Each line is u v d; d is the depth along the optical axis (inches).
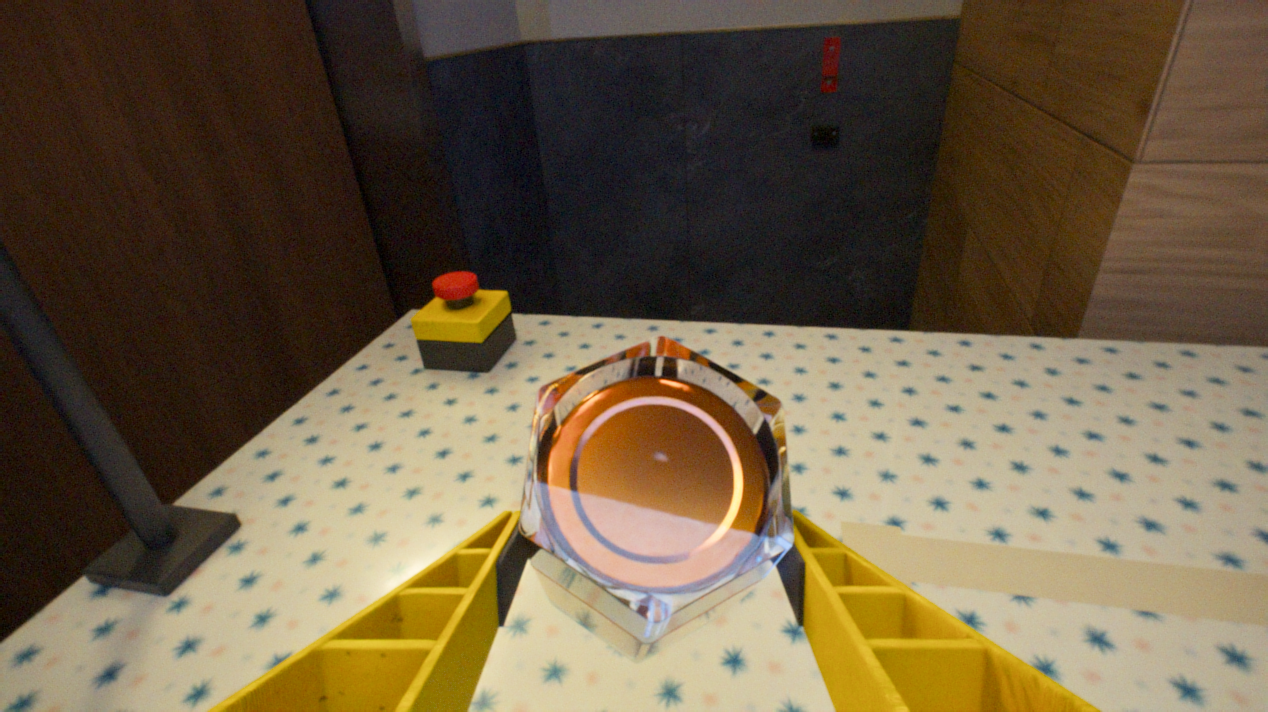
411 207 47.67
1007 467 16.61
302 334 42.90
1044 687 2.87
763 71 55.18
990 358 21.40
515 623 13.35
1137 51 21.80
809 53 53.61
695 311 68.74
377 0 40.51
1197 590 12.99
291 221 41.33
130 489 14.44
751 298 66.33
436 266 49.83
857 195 58.47
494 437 19.24
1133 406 18.57
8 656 13.43
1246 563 13.51
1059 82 28.63
